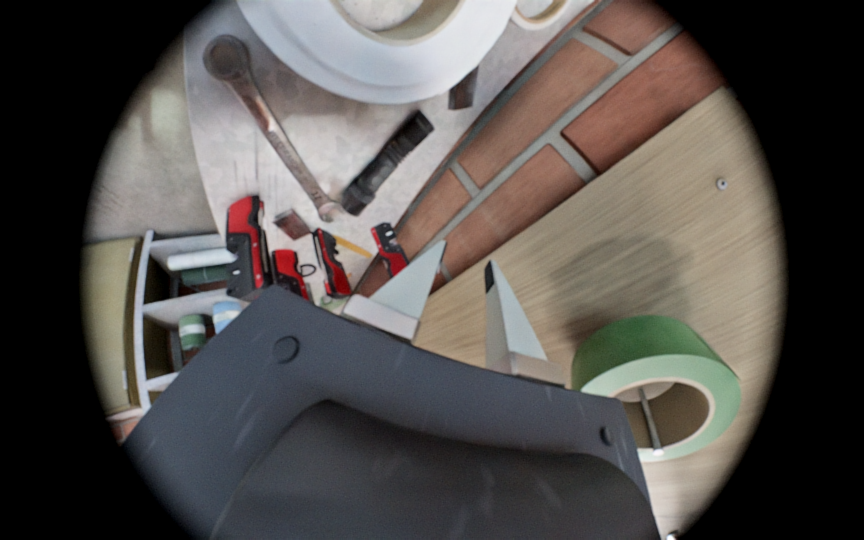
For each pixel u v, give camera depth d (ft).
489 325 0.321
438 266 0.377
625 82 0.270
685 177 0.214
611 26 0.208
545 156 0.516
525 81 0.478
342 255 1.092
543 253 0.515
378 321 0.191
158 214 1.347
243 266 0.365
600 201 0.376
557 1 0.196
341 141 0.470
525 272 0.566
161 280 1.777
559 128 0.463
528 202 0.596
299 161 0.435
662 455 0.186
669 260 0.279
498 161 0.636
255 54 0.164
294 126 0.353
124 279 0.920
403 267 0.913
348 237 0.959
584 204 0.407
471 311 0.748
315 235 0.744
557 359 0.525
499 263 0.626
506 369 0.208
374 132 0.497
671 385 0.277
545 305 0.535
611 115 0.337
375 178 0.592
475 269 0.700
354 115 0.415
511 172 0.620
